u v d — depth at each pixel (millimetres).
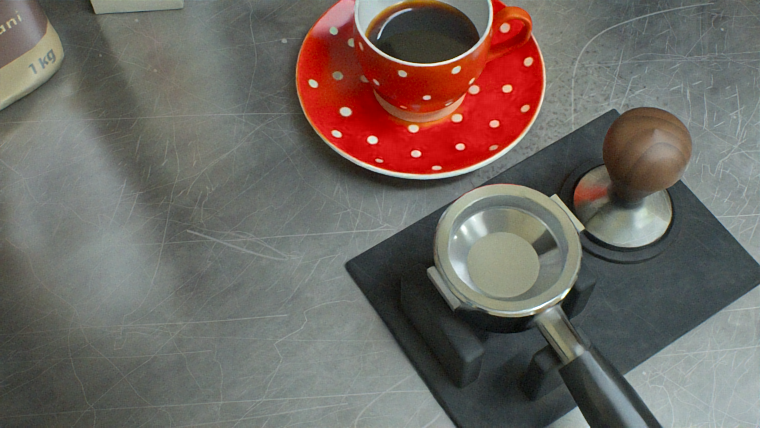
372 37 581
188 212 577
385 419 515
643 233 549
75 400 522
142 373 529
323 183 586
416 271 502
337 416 516
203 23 647
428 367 523
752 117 607
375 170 565
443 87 549
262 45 638
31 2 571
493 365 523
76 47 638
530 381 494
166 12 652
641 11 649
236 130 605
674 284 545
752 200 578
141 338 539
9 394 524
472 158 573
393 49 577
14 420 517
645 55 631
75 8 654
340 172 590
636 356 525
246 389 524
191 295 551
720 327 539
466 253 490
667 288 544
